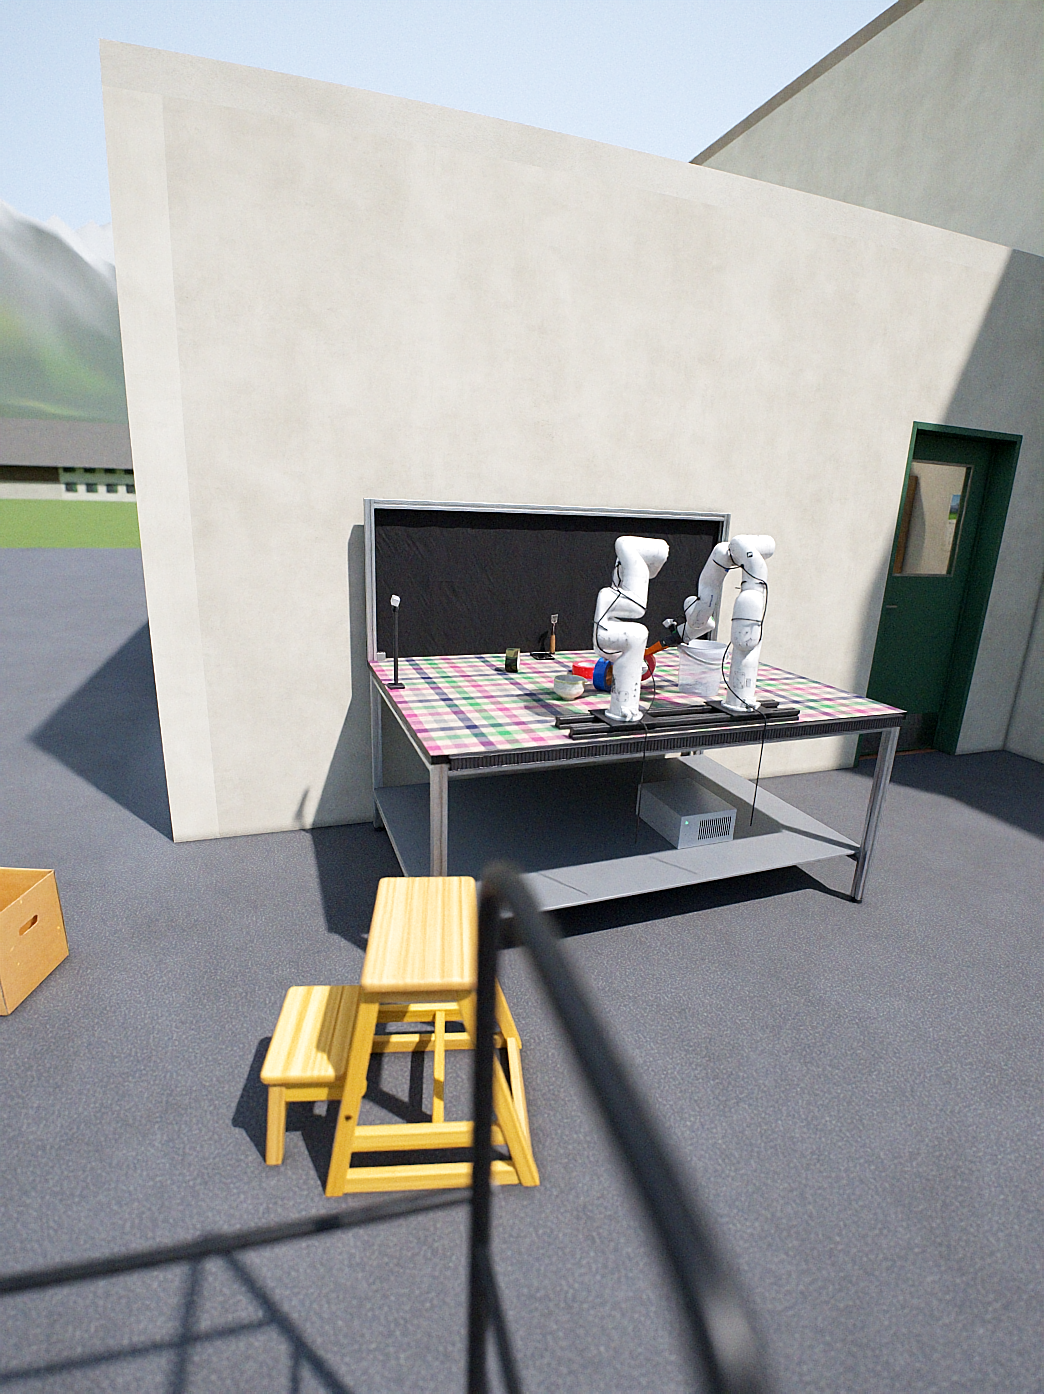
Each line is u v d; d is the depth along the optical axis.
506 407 3.131
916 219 5.331
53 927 2.275
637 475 3.434
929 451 4.190
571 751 2.132
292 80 2.526
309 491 2.955
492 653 3.383
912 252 3.600
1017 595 4.579
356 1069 1.515
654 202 3.092
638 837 2.908
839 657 4.198
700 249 3.222
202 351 2.681
